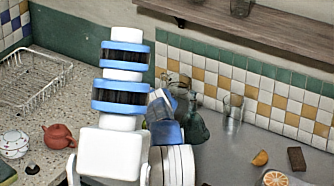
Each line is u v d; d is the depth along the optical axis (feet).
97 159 3.194
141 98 3.241
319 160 6.456
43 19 7.934
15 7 7.733
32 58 7.709
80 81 7.564
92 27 7.537
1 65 7.826
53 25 7.889
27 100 7.233
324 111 6.325
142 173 3.175
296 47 5.491
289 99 6.486
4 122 6.894
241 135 6.769
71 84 7.509
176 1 6.151
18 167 6.304
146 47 3.263
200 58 6.845
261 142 6.678
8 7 7.624
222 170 6.311
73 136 6.714
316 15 5.877
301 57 6.189
